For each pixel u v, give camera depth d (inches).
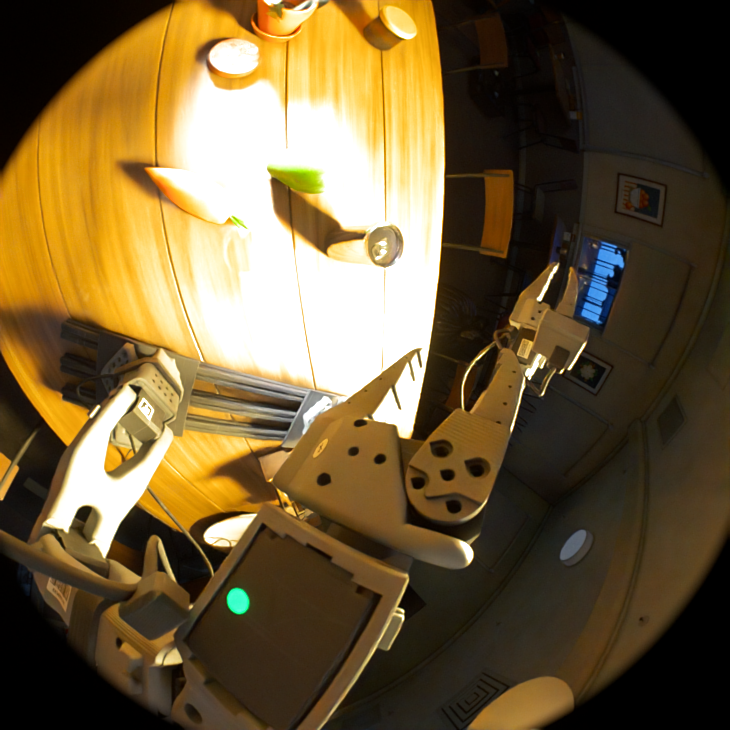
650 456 34.16
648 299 40.14
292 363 13.38
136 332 7.09
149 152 3.78
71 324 4.32
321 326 13.36
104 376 4.34
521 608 41.16
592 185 42.91
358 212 10.91
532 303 6.93
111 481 2.85
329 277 12.07
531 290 7.35
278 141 6.65
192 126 4.18
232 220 7.18
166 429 5.07
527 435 117.25
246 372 11.79
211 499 14.19
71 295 4.16
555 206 63.29
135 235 5.32
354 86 6.14
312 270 11.28
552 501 103.86
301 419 14.60
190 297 8.21
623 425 60.33
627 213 35.29
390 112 7.96
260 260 9.44
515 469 131.73
